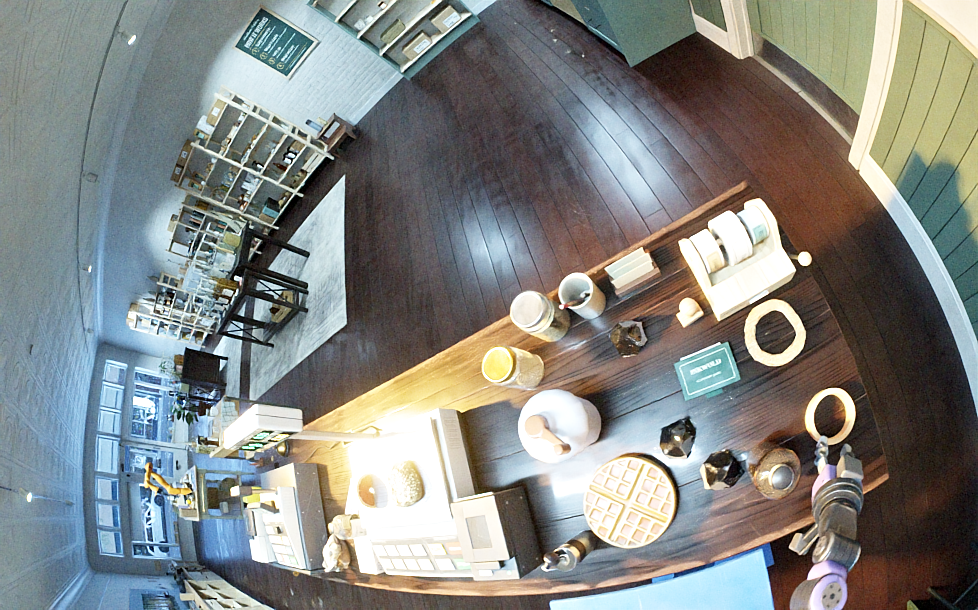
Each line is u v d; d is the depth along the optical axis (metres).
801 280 0.461
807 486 0.373
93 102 1.651
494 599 1.542
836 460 0.350
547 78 2.267
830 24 0.582
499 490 0.742
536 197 2.060
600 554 0.567
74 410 3.941
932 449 0.487
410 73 3.647
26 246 1.337
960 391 0.427
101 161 2.730
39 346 2.018
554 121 2.120
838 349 0.393
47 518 1.750
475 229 2.307
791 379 0.443
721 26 1.271
